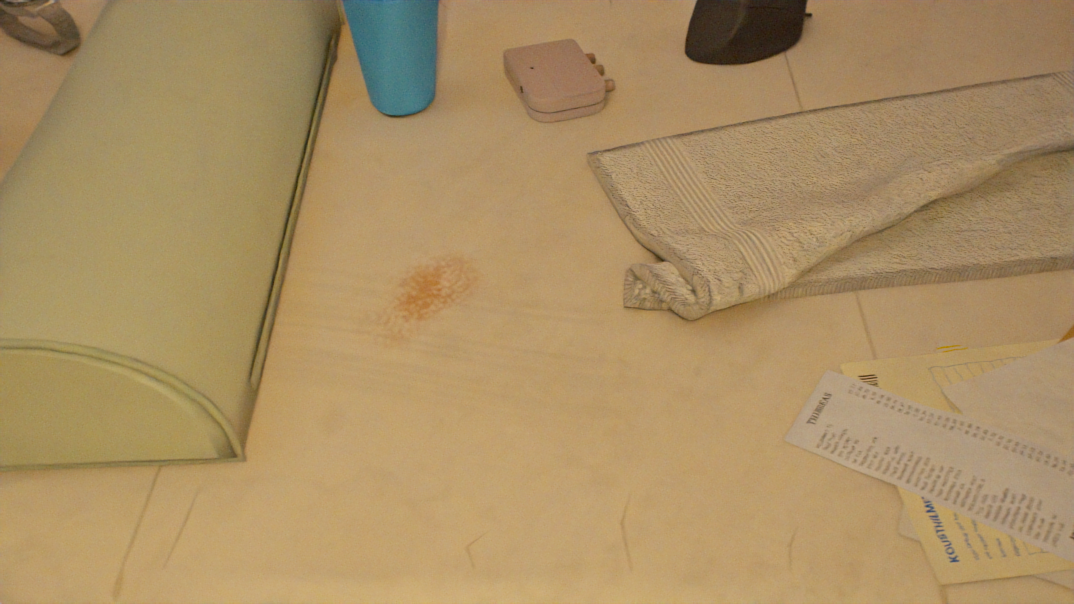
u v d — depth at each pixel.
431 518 0.533
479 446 0.567
